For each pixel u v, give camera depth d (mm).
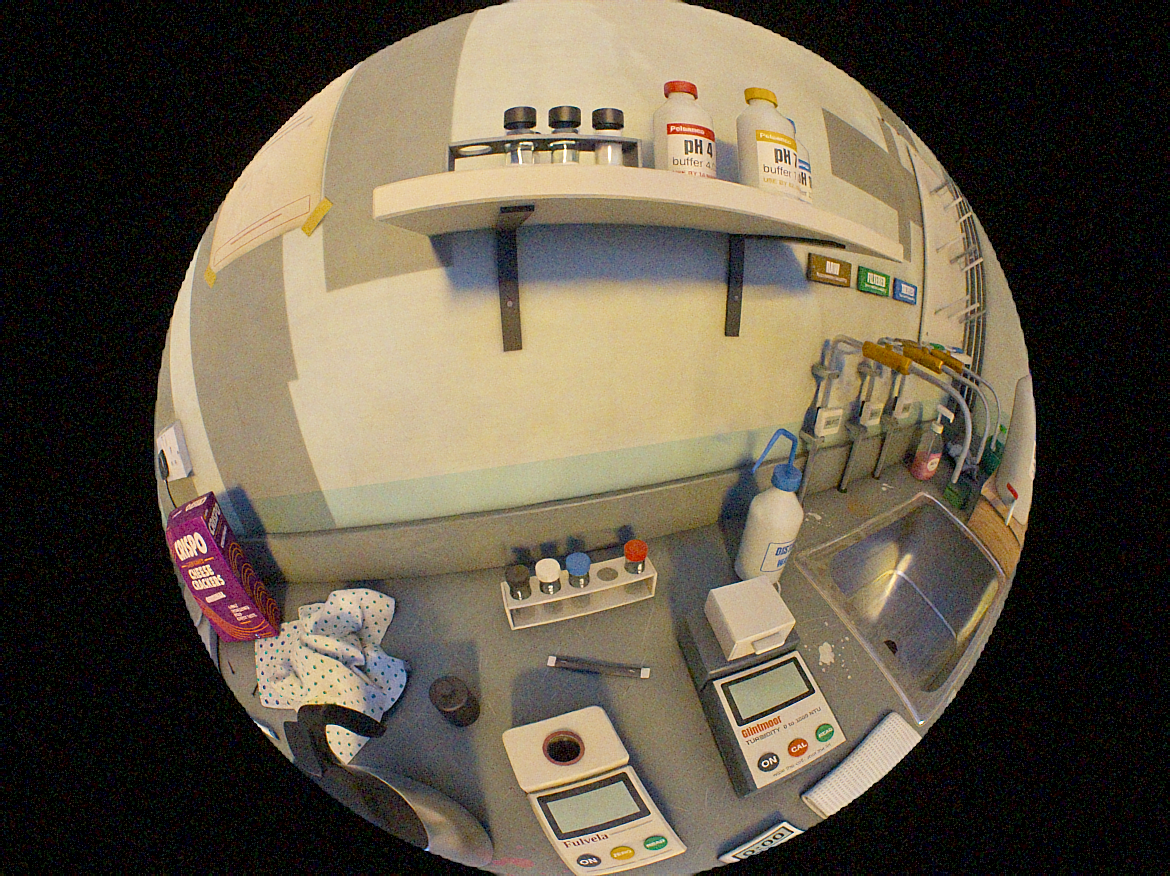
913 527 583
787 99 309
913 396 649
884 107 286
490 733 288
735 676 300
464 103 256
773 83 293
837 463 616
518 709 317
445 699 279
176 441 253
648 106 302
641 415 477
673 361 455
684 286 415
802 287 454
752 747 227
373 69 177
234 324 272
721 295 431
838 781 171
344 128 221
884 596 588
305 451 373
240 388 308
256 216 223
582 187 171
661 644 392
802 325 481
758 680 291
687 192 184
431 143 271
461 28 179
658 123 253
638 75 277
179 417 266
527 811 209
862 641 341
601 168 168
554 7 185
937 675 346
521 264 360
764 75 285
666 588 469
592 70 266
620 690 341
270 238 249
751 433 541
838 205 405
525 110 202
